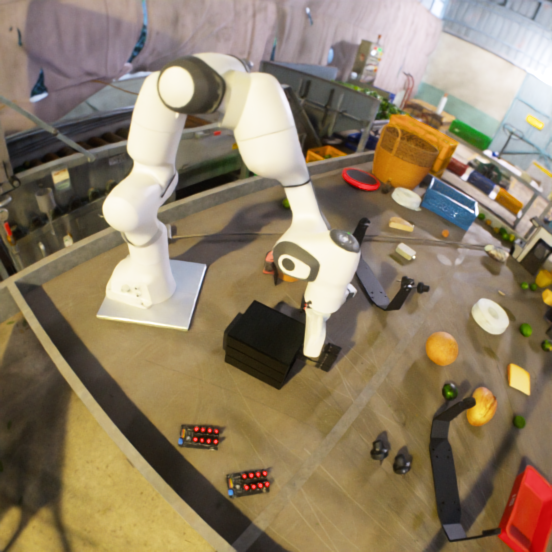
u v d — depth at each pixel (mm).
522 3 3350
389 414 894
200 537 1219
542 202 5738
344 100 2707
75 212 1529
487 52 4775
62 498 1165
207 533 579
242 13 2389
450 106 6343
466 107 6098
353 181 1615
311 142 2969
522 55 4335
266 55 3119
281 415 831
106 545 1110
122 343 852
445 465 826
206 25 2258
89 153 1323
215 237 1176
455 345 978
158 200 681
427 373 1008
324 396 886
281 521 683
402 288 993
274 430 804
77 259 960
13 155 1512
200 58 378
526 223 4280
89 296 917
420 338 1091
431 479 803
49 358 1504
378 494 757
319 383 906
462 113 6270
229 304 1003
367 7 3274
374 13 3478
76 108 2117
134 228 656
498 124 5853
